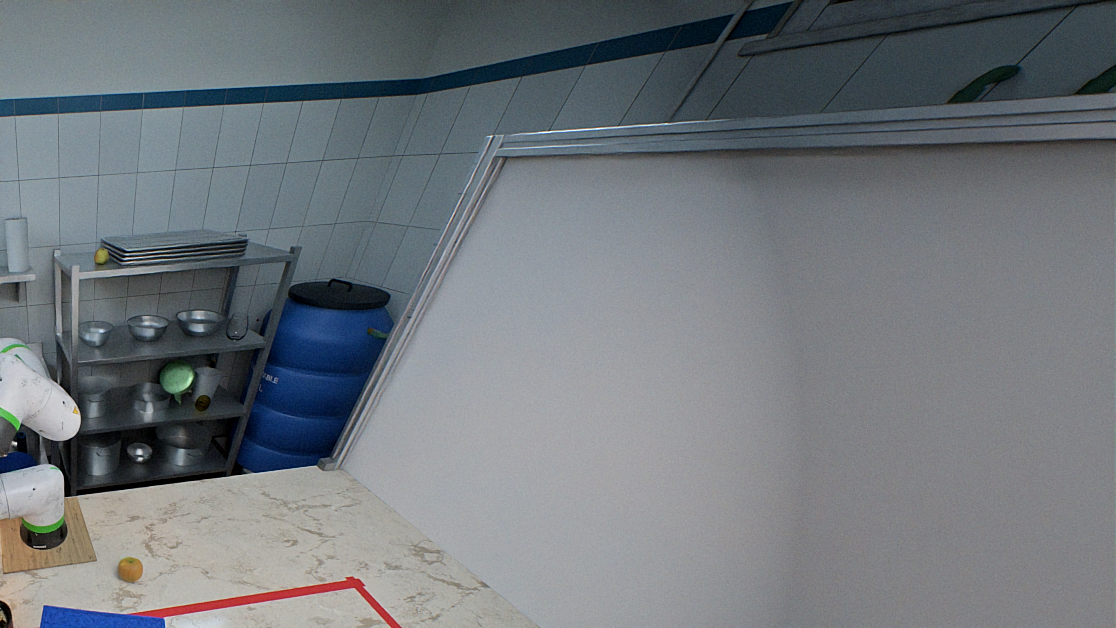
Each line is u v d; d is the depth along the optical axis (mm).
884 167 533
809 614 621
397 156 2050
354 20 1740
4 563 1175
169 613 1027
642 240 736
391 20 1757
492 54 1639
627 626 810
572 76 1432
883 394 550
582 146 769
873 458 561
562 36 1444
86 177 1946
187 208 2087
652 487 758
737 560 677
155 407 2331
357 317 1944
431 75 1859
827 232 574
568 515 877
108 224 2081
